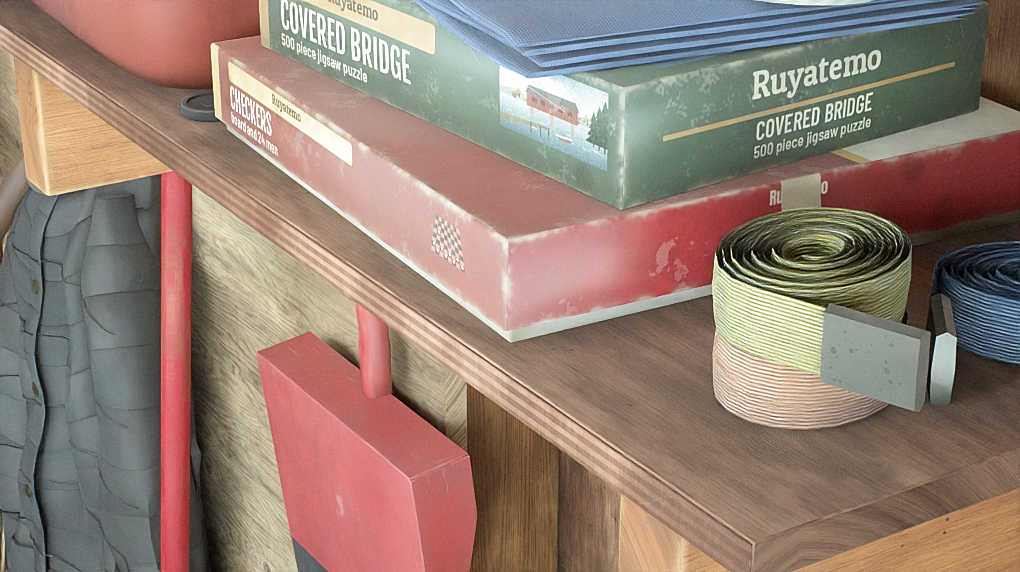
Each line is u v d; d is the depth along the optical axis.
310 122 0.847
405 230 0.782
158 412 1.709
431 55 0.812
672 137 0.737
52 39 1.099
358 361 1.531
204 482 1.892
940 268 0.742
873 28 0.778
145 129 0.966
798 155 0.783
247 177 0.894
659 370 0.710
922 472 0.640
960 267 0.737
